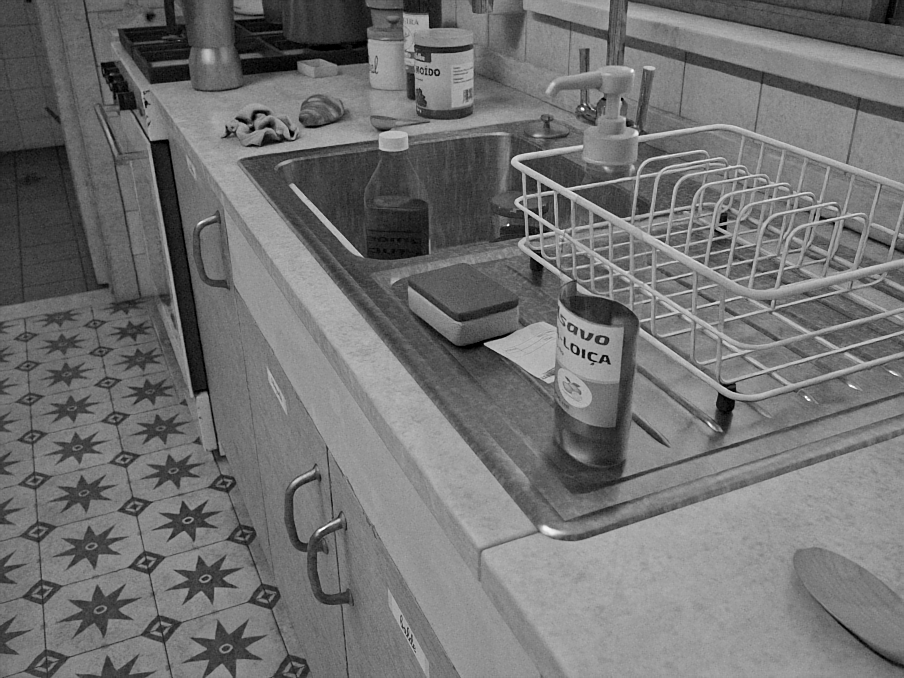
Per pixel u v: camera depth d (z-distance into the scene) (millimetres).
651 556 527
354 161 1286
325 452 990
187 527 1943
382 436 682
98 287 3066
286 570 1462
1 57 4383
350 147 1294
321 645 1288
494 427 646
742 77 1122
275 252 951
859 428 638
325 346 794
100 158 2742
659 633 475
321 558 1146
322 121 1403
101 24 2498
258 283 1162
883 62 950
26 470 2135
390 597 848
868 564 519
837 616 466
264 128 1344
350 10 1865
